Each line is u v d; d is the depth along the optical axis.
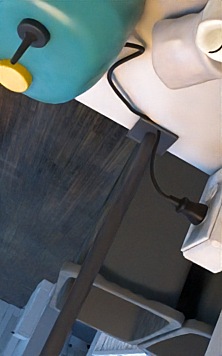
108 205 1.125
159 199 1.134
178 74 0.487
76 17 0.439
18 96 2.325
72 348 7.917
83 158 2.581
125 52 0.603
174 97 0.638
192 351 1.470
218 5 0.367
